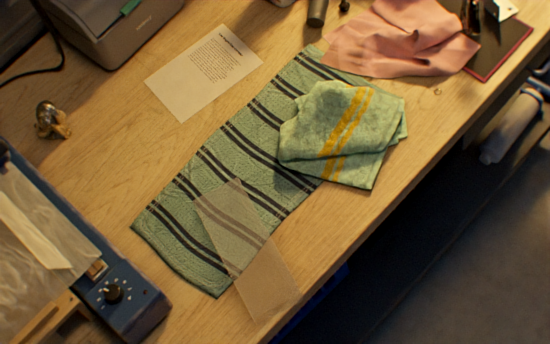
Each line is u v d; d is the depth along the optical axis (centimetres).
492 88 135.6
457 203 203.9
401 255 200.5
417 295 215.9
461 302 212.5
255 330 124.0
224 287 128.1
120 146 144.9
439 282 216.3
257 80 145.7
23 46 161.8
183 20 155.8
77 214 132.5
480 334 207.5
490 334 206.9
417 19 143.9
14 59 164.5
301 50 146.5
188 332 126.0
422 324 211.9
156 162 141.8
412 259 199.4
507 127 204.1
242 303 126.5
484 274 214.8
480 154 209.0
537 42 138.2
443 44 141.0
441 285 215.8
